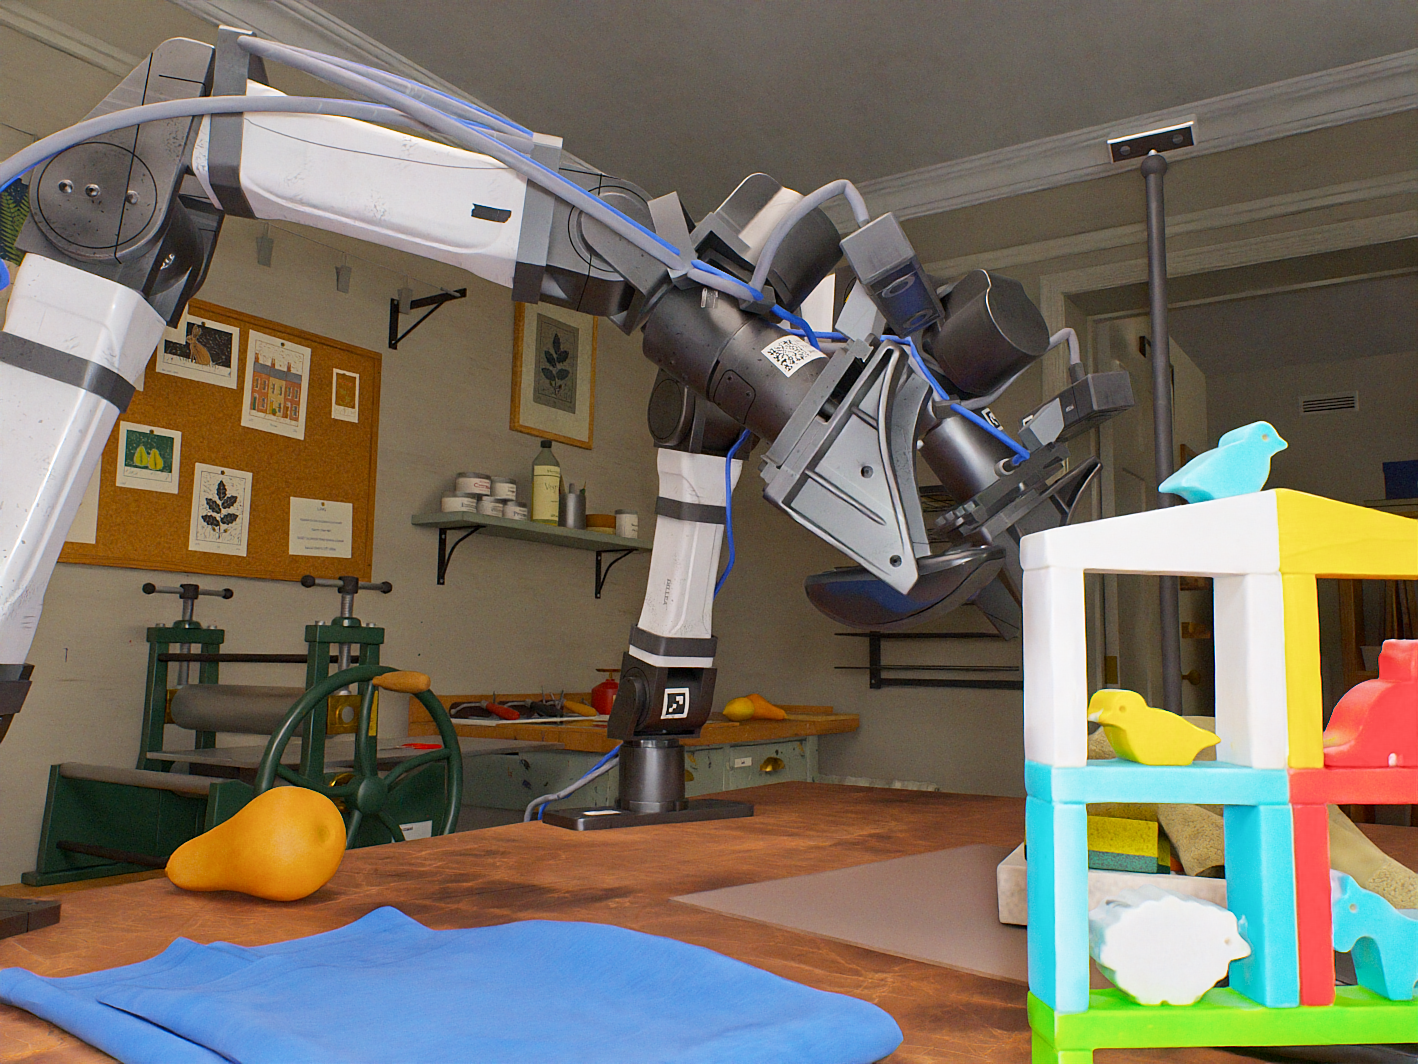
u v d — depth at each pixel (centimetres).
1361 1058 41.1
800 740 297.2
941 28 247.6
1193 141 122.6
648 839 94.9
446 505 266.6
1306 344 481.8
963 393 79.8
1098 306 310.0
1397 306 430.6
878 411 56.3
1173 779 32.3
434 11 243.7
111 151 56.1
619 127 295.2
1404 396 490.1
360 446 256.5
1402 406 490.2
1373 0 235.3
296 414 242.7
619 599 334.0
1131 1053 43.3
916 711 311.2
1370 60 257.8
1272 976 31.9
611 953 49.6
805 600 333.6
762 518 344.7
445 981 48.0
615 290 63.0
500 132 59.7
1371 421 496.0
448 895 71.1
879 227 56.1
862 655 321.8
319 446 247.2
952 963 55.4
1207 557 33.0
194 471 222.4
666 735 106.9
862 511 57.3
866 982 52.6
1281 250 271.6
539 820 105.6
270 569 235.3
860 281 56.3
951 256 319.8
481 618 286.7
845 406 56.4
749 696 293.9
